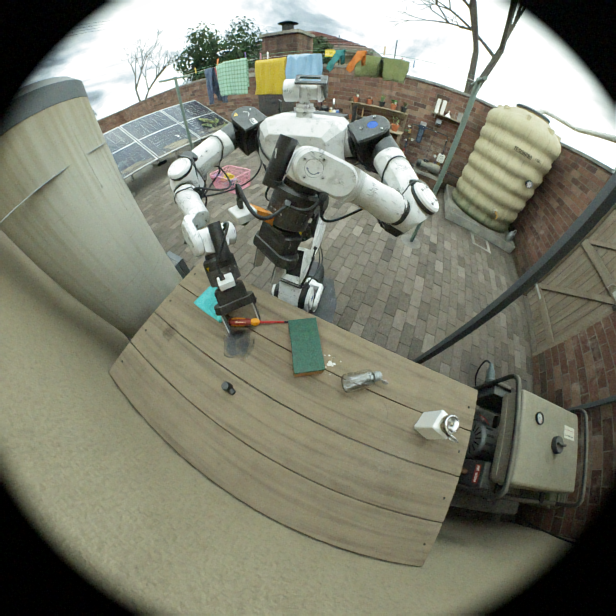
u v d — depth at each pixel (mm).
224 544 178
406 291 1791
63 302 532
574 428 401
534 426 453
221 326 583
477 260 2140
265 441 421
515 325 1625
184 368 503
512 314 1704
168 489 234
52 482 74
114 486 151
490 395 717
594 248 862
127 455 237
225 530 213
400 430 441
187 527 173
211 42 2898
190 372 499
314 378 516
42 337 260
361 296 1736
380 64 978
